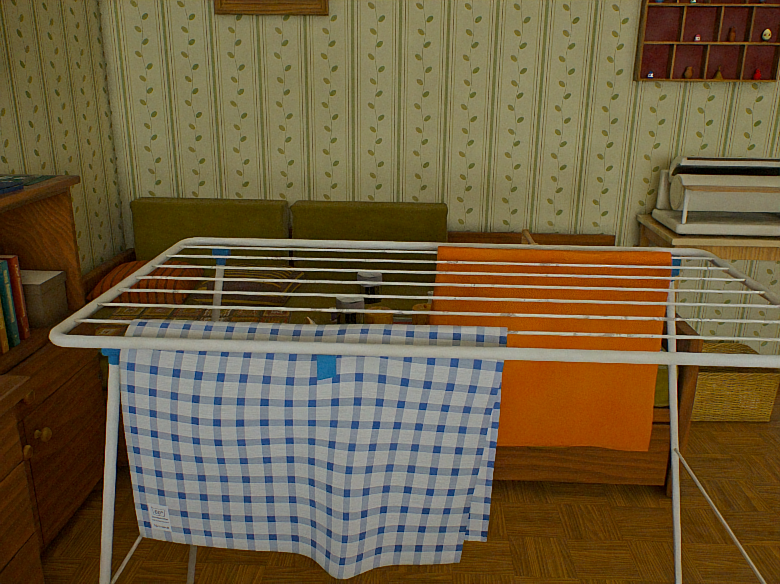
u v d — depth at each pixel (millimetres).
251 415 857
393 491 903
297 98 2642
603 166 2667
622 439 1356
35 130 2173
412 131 2660
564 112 2613
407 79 2602
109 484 941
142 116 2689
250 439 872
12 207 1581
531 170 2684
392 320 2057
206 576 1750
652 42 2477
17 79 2071
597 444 1368
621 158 2655
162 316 2282
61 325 889
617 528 1955
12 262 1652
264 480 900
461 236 2736
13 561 1128
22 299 1696
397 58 2581
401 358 863
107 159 2672
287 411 854
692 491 2133
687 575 1775
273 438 874
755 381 2509
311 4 2516
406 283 1089
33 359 1650
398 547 930
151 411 883
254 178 2743
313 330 889
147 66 2631
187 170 2746
